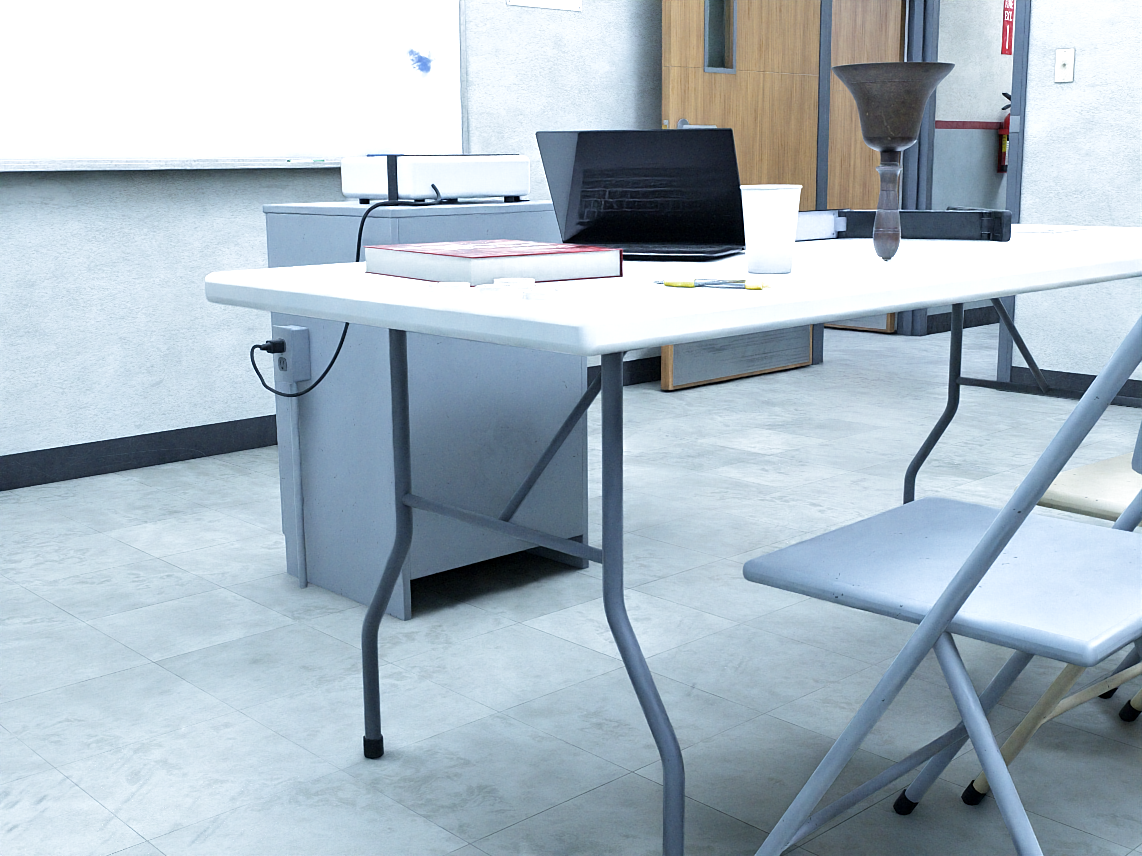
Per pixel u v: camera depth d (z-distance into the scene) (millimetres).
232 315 4127
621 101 5125
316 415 2767
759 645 2483
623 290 1506
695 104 5053
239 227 4103
